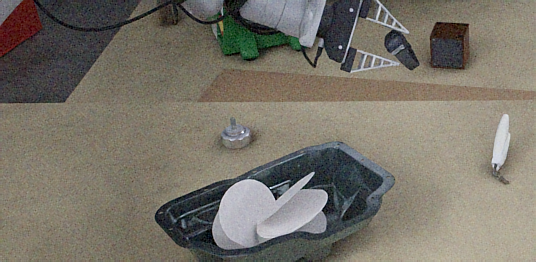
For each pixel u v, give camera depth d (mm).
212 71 2360
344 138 1721
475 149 1689
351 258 1440
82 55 3907
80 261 1437
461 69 2362
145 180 1613
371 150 1687
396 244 1467
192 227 1440
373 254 1447
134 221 1519
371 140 1715
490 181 1606
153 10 1296
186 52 2446
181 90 2281
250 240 1413
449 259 1437
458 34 2324
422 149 1689
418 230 1496
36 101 3595
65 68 3813
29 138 1726
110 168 1644
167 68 2374
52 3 4335
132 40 2504
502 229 1497
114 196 1575
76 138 1725
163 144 1707
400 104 1821
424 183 1602
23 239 1482
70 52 3929
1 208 1549
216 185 1496
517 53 2432
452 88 2258
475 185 1597
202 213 1473
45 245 1469
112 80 2324
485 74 2340
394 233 1490
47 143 1712
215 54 2436
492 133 1732
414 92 2243
